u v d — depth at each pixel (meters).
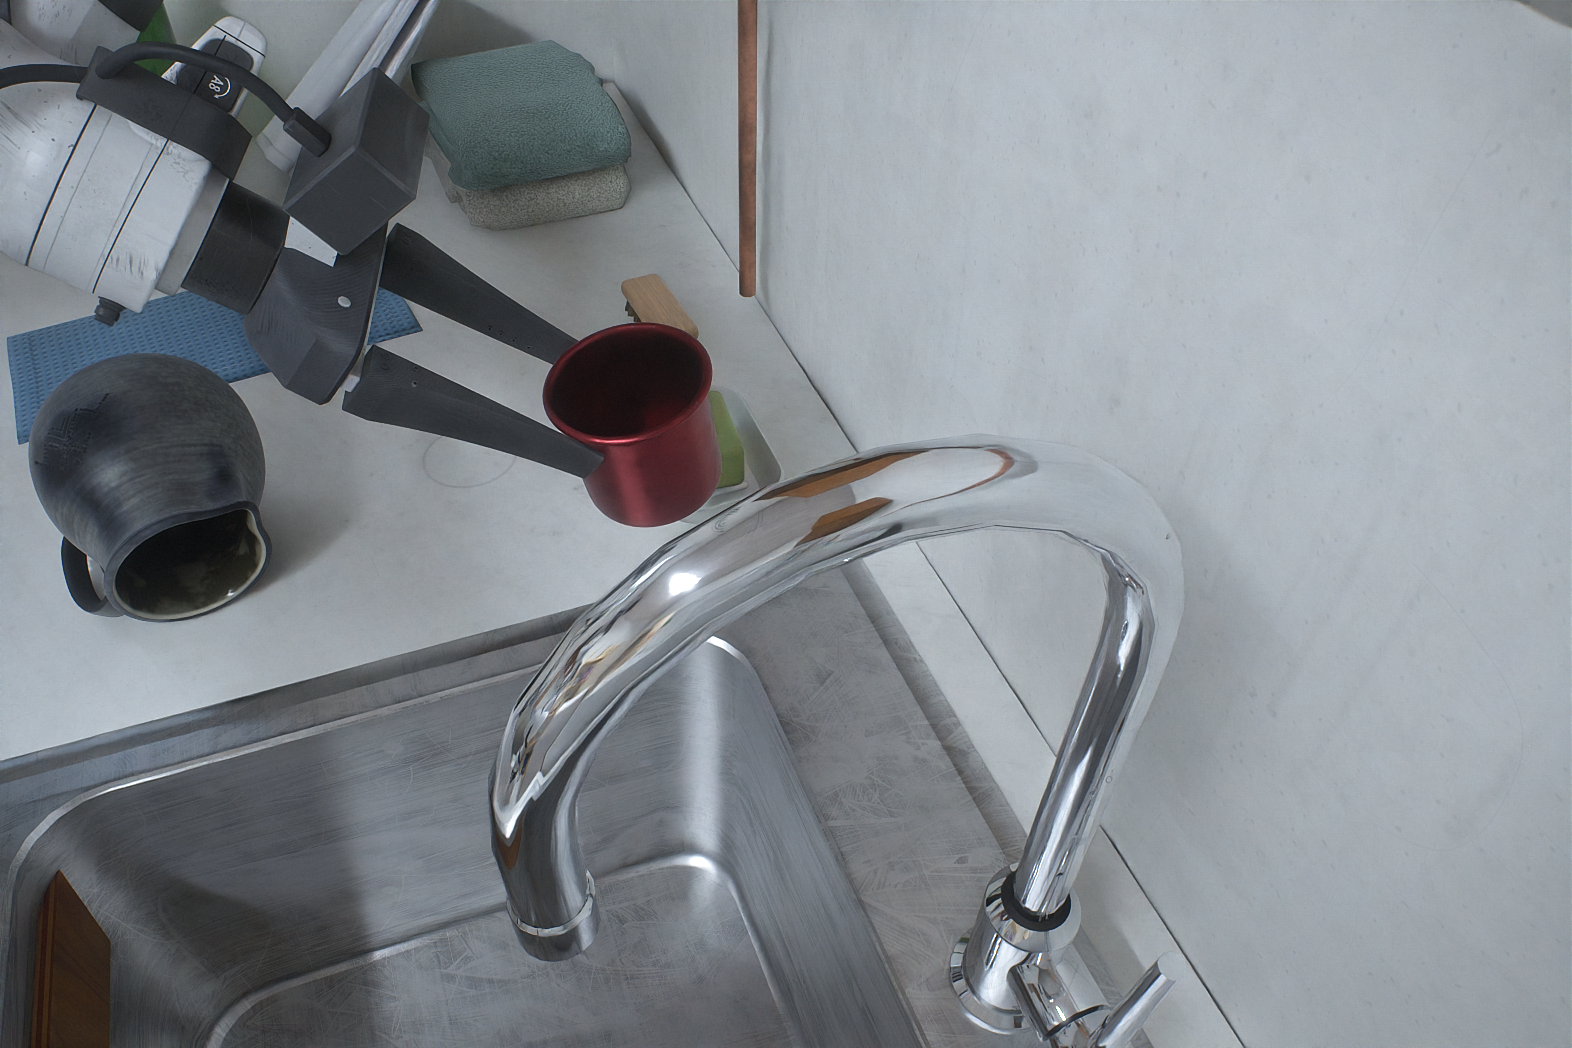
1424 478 0.338
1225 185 0.389
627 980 0.761
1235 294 0.398
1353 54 0.324
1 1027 0.494
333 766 0.638
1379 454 0.353
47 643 0.654
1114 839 0.582
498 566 0.710
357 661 0.652
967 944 0.528
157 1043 0.653
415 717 0.637
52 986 0.536
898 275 0.665
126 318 0.888
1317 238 0.355
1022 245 0.526
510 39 1.168
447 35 1.141
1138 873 0.566
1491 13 0.279
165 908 0.655
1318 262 0.357
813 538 0.240
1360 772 0.396
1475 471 0.320
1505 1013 0.355
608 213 1.029
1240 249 0.390
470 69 1.027
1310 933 0.444
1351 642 0.385
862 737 0.621
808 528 0.239
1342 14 0.323
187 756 0.599
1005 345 0.565
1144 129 0.422
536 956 0.319
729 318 0.912
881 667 0.657
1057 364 0.523
